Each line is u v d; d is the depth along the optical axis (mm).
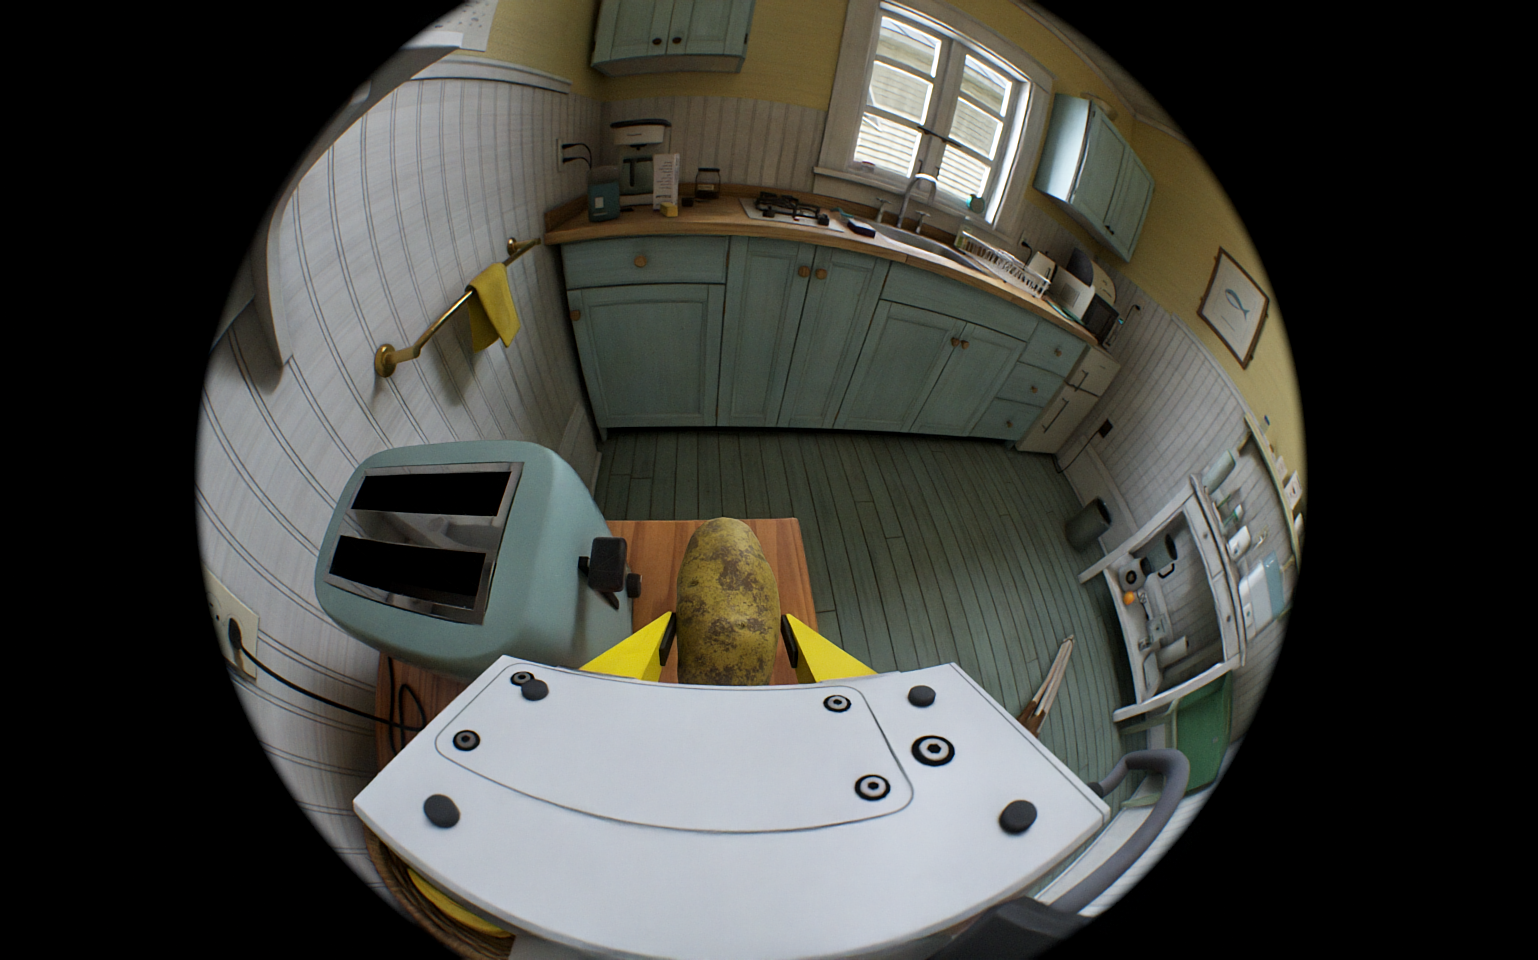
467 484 185
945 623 1089
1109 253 986
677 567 359
